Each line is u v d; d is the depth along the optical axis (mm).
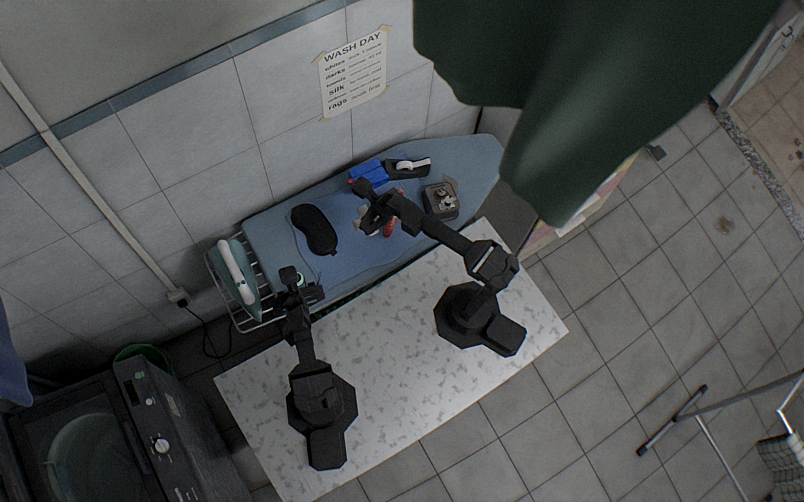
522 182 712
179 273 2253
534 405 2327
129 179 1673
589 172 599
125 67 1357
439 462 2287
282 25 1458
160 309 2443
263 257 2014
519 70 731
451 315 1732
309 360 1421
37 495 1619
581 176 613
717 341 2241
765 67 2637
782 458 1165
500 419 2329
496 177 2020
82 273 1959
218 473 1962
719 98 2760
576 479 2108
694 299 2378
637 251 2571
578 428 2225
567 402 2298
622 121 523
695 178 2682
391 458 2335
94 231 1797
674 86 442
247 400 1763
